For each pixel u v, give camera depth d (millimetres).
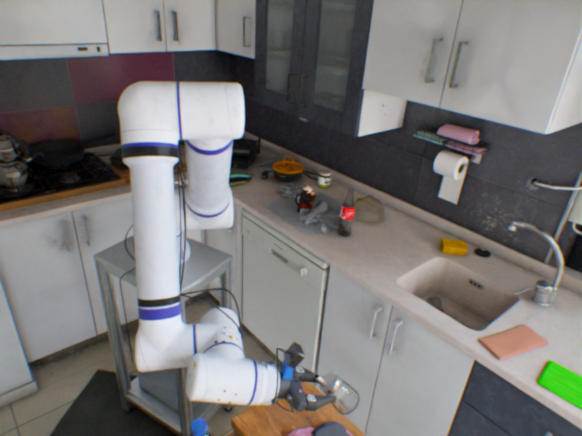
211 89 990
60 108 2341
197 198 1386
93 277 2217
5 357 1970
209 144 1066
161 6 2157
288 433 1078
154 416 1902
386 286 1550
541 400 1161
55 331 2201
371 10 1582
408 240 1855
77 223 2049
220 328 1043
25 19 1827
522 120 1281
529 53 1219
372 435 1823
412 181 2031
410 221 2015
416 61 1496
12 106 2195
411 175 2026
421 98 1520
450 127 1749
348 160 2315
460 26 1348
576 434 1131
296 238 1833
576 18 1113
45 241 1986
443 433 1501
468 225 1866
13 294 1989
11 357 1989
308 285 1885
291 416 1122
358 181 2286
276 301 2133
